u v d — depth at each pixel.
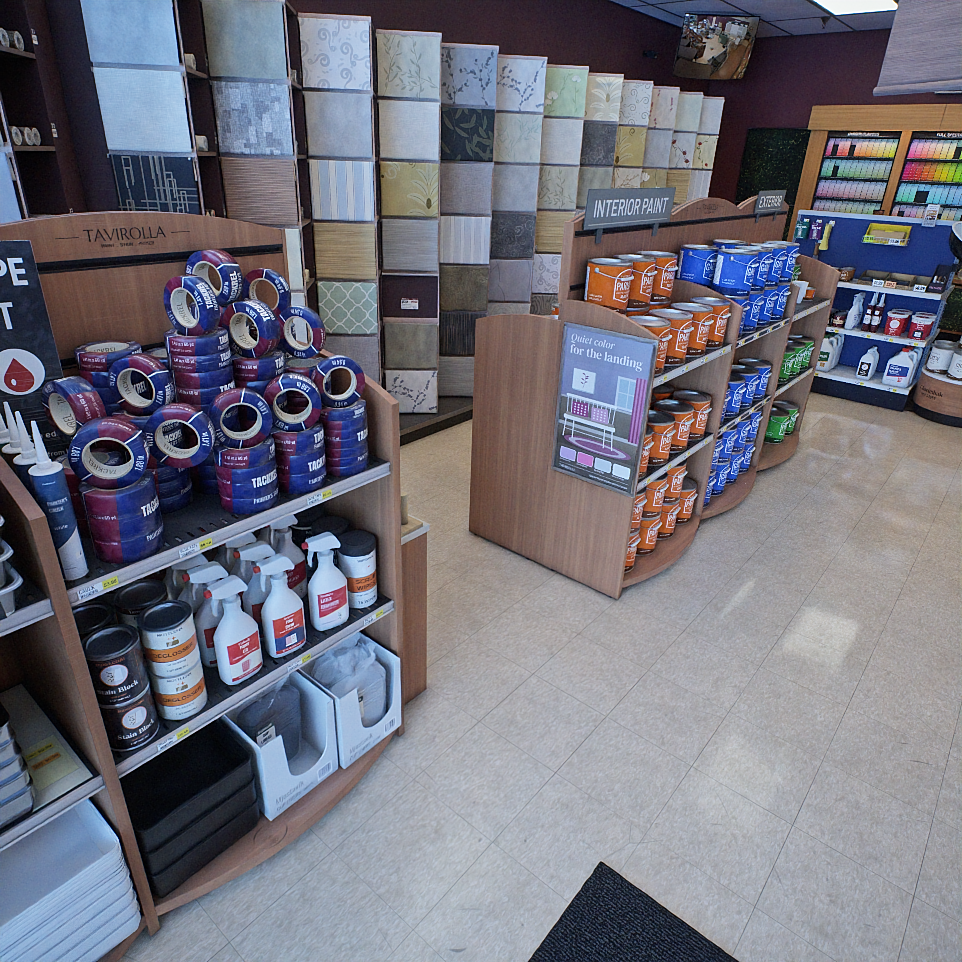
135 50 2.585
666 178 5.920
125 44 2.575
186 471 1.454
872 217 5.284
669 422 2.762
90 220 1.392
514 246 4.708
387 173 3.806
